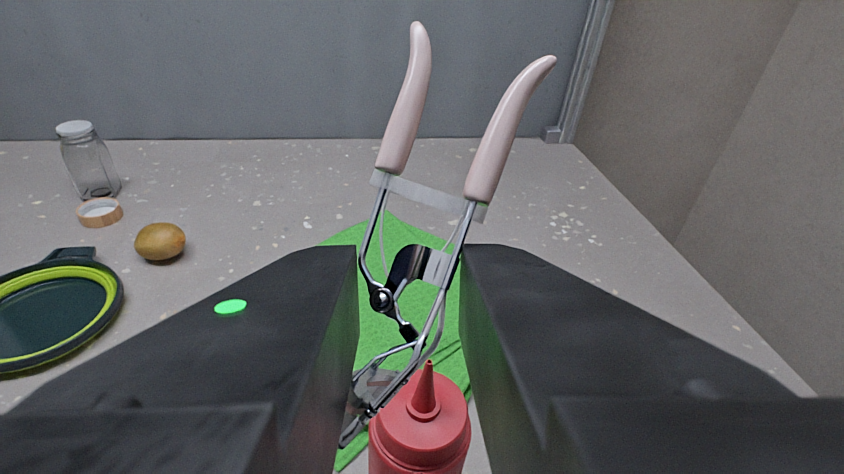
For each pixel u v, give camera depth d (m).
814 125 0.997
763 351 0.492
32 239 0.557
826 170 0.977
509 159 0.824
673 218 1.363
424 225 0.638
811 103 1.000
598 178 0.788
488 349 0.076
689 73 1.074
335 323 0.078
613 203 0.723
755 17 1.017
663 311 0.532
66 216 0.598
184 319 0.074
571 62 0.829
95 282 0.500
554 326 0.071
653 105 1.111
